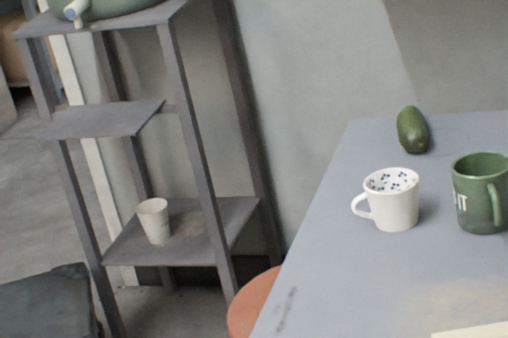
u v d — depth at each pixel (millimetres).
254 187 2398
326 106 2278
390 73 2186
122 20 1921
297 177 2401
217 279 2629
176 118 2423
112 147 2529
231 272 2157
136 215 2459
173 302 2614
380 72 2193
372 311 1165
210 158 2452
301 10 2176
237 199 2427
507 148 1485
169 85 2380
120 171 2560
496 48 2083
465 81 2142
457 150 1513
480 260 1218
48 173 3615
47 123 2091
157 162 2509
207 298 2598
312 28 2189
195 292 2638
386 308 1164
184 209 2435
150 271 2689
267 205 2416
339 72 2224
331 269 1269
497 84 2123
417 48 2137
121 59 2385
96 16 1947
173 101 2400
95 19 1954
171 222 2384
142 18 1905
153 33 2321
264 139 2375
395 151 1554
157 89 2397
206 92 2358
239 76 2257
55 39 2400
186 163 2482
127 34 2344
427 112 2207
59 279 2155
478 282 1175
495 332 970
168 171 2512
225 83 2329
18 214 3334
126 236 2364
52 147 2120
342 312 1175
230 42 2217
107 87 2382
